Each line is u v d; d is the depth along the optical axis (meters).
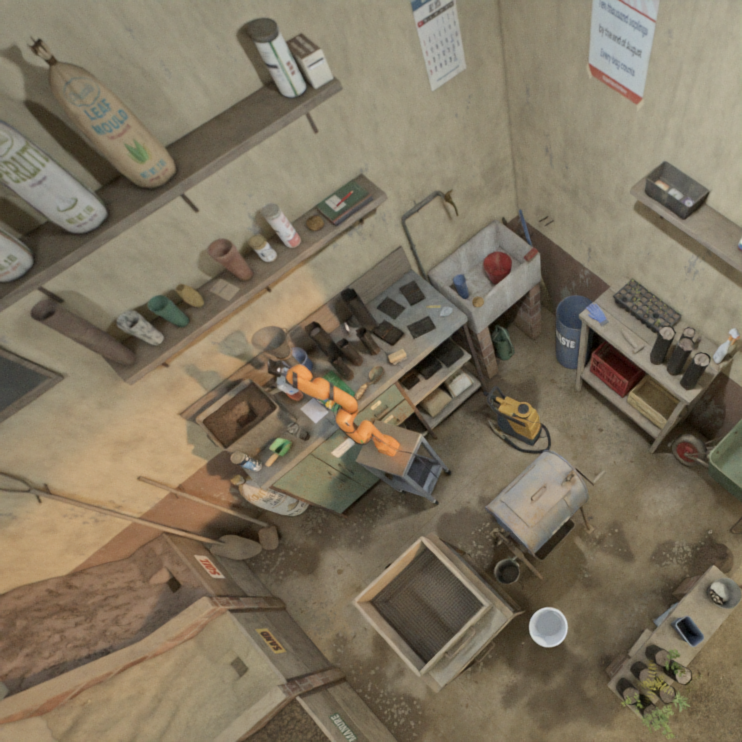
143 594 2.051
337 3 1.279
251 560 2.596
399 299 2.121
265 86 1.284
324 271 1.847
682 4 1.211
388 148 1.684
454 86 1.705
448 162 1.920
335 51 1.354
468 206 2.178
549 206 2.240
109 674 1.771
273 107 1.261
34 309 1.221
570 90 1.660
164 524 2.164
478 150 1.992
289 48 1.224
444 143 1.843
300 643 2.350
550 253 2.539
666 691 1.776
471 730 2.350
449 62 1.626
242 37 1.184
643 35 1.338
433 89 1.652
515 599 2.533
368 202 1.630
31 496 1.609
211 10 1.110
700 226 1.570
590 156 1.820
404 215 1.912
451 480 2.727
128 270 1.355
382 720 2.364
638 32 1.342
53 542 1.799
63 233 1.141
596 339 2.881
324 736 1.943
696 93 1.352
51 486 1.637
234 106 1.263
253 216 1.505
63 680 1.657
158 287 1.445
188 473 2.056
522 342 2.990
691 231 1.568
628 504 2.683
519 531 1.659
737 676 2.424
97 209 1.123
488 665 2.437
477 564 2.436
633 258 2.079
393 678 2.420
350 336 2.061
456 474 2.737
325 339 1.879
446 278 2.365
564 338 2.619
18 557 1.734
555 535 2.629
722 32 1.192
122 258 1.324
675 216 1.583
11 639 1.702
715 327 2.025
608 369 2.487
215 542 2.296
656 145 1.573
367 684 2.412
